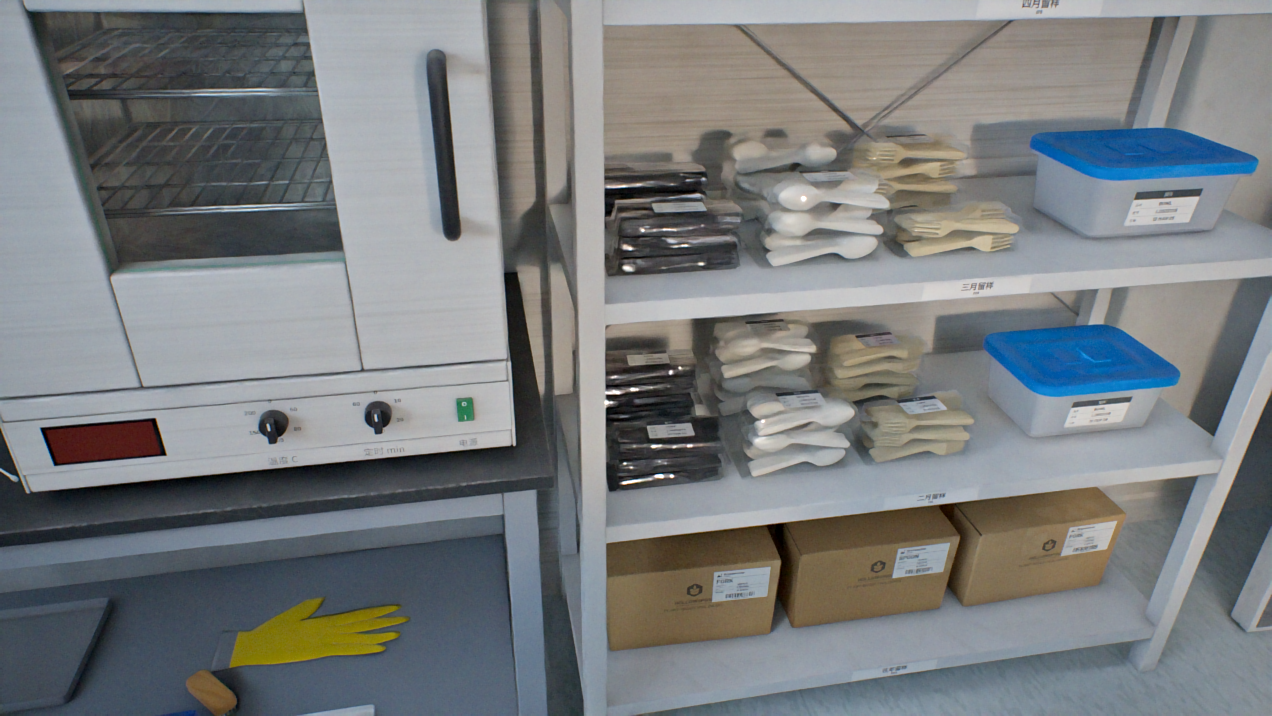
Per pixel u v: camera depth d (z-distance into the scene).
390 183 0.885
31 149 0.809
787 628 1.644
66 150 0.815
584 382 1.168
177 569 1.715
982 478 1.422
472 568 1.708
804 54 1.473
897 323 1.770
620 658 1.574
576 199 1.046
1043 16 1.054
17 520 0.954
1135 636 1.673
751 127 1.515
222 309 0.913
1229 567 1.995
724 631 1.606
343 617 1.586
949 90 1.554
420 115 0.859
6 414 0.922
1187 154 1.341
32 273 0.860
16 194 0.824
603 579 1.341
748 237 1.333
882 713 1.630
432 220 0.911
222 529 1.017
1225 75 1.648
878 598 1.647
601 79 0.985
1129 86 1.619
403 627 1.575
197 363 0.936
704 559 1.537
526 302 1.589
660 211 1.182
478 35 0.835
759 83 1.481
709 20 0.980
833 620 1.653
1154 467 1.463
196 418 0.965
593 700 1.464
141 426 0.957
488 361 1.008
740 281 1.191
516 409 1.163
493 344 0.993
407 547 1.757
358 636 1.549
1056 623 1.671
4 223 0.834
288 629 1.560
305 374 0.967
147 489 1.004
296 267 0.908
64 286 0.872
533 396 1.192
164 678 1.472
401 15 0.814
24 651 1.514
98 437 0.953
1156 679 1.715
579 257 1.081
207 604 1.616
